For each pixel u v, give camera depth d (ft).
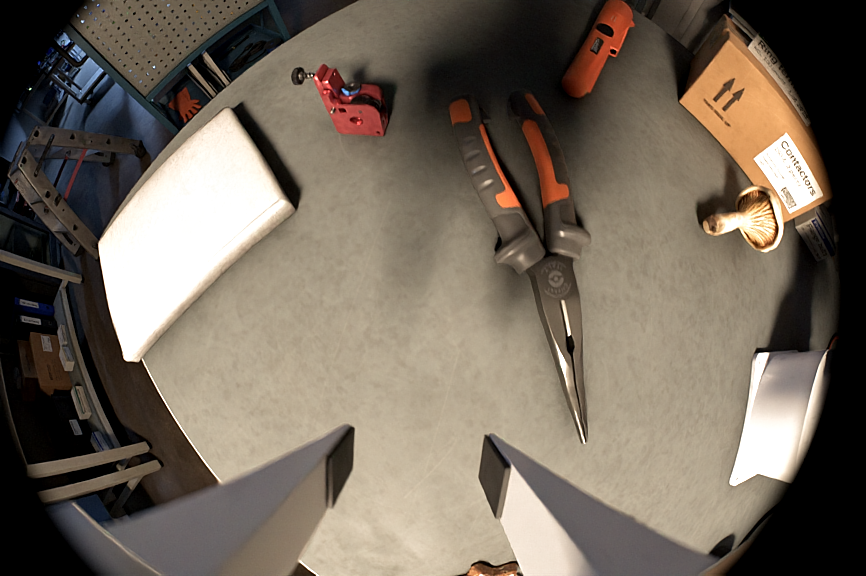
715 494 0.423
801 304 0.477
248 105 0.758
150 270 0.606
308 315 0.619
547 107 0.676
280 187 0.643
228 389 0.601
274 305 0.629
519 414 0.550
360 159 0.679
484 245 0.618
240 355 0.614
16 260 1.992
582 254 0.599
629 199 0.613
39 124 5.124
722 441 0.461
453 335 0.590
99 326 3.508
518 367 0.568
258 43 3.731
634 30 0.748
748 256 0.548
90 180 4.297
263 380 0.600
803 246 0.511
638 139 0.643
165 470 2.978
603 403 0.535
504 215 0.555
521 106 0.580
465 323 0.592
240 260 0.656
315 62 0.770
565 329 0.535
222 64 3.794
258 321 0.625
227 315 0.634
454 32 0.757
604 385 0.543
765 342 0.491
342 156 0.685
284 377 0.598
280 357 0.607
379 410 0.573
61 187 4.574
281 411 0.585
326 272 0.633
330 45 0.783
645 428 0.510
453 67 0.721
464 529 0.507
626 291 0.575
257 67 0.798
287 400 0.588
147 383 3.245
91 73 6.350
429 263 0.620
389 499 0.534
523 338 0.578
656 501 0.461
